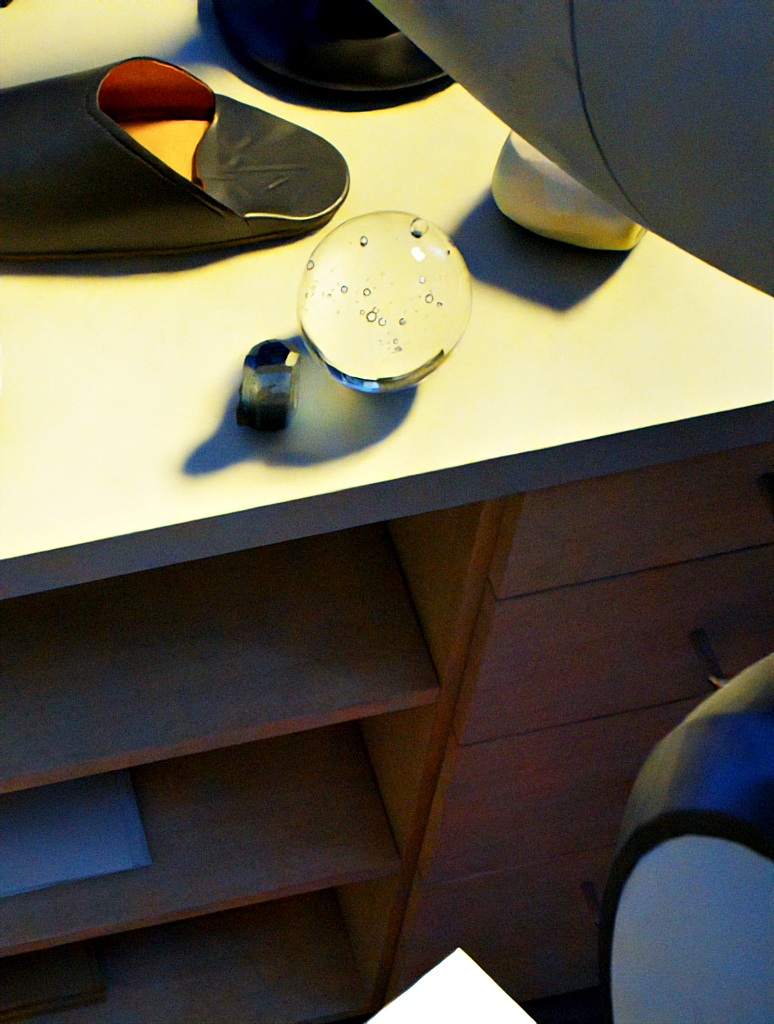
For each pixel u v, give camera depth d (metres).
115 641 1.164
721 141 0.236
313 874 1.356
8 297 0.920
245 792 1.387
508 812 1.271
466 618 1.073
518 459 0.869
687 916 0.200
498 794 1.243
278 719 1.135
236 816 1.379
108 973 1.638
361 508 0.878
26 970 1.591
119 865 1.354
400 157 0.945
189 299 0.914
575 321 0.895
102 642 1.165
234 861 1.363
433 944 1.459
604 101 0.256
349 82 0.956
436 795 1.255
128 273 0.923
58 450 0.879
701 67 0.232
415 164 0.942
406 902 1.425
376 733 1.350
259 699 1.141
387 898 1.437
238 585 1.177
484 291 0.906
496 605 1.029
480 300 0.903
